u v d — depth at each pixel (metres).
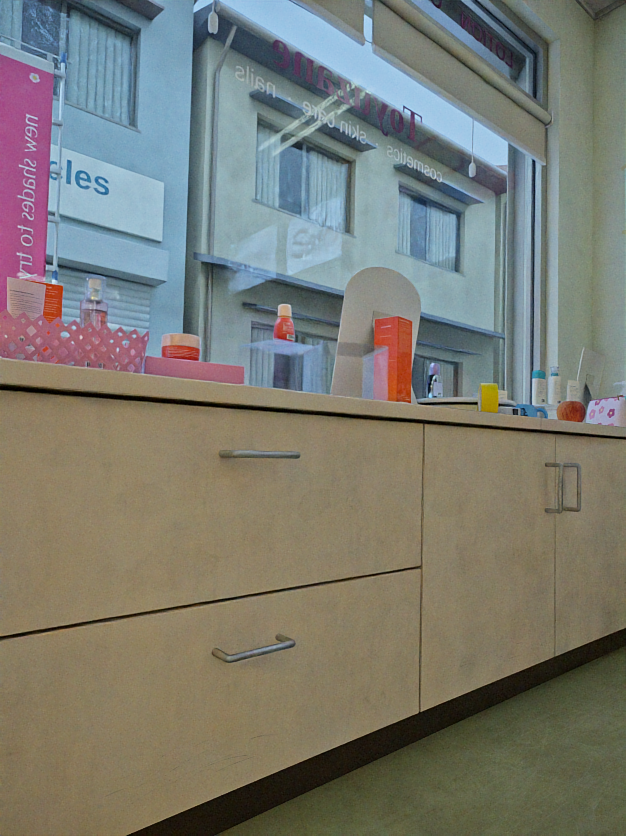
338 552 0.873
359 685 0.895
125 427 0.665
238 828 0.789
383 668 0.930
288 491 0.815
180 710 0.702
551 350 2.350
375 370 1.189
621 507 1.517
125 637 0.660
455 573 1.057
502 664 1.147
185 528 0.711
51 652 0.609
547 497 1.275
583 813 0.844
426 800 0.863
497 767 0.960
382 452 0.940
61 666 0.615
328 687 0.854
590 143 2.556
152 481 0.685
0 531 0.581
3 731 0.579
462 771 0.945
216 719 0.733
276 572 0.798
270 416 0.797
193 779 0.711
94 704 0.637
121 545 0.659
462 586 1.069
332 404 0.845
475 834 0.790
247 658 0.721
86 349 0.719
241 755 0.756
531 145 2.287
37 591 0.602
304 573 0.830
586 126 2.534
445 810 0.841
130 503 0.667
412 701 0.973
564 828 0.809
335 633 0.866
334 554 0.868
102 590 0.645
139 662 0.670
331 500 0.866
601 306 2.503
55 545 0.614
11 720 0.584
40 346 0.688
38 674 0.601
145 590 0.677
